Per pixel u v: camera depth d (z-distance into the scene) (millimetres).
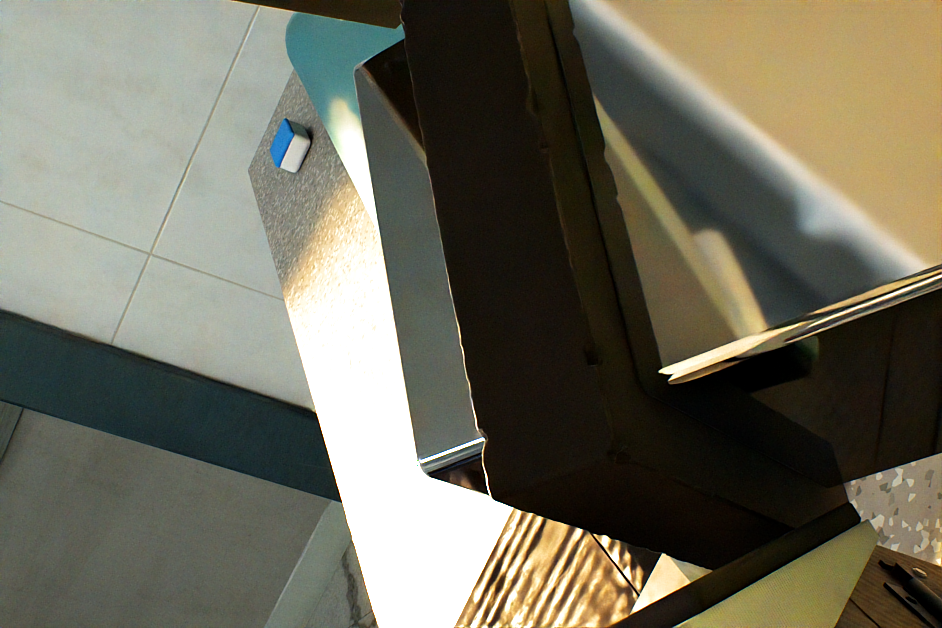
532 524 202
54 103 1227
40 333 1299
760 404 106
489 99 108
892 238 92
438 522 521
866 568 208
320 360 720
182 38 1225
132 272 1310
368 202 667
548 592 192
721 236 100
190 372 1367
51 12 1193
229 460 1398
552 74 111
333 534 3060
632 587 174
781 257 97
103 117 1241
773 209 98
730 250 99
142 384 1342
